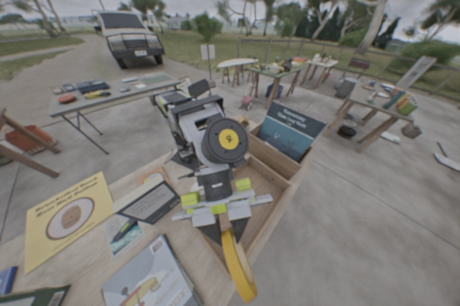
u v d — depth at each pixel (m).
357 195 1.380
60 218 0.470
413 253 0.985
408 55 6.611
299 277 0.885
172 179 0.633
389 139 2.168
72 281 0.353
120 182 0.604
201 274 0.390
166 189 0.423
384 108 1.440
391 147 2.045
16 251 0.385
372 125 2.548
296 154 0.674
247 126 1.005
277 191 0.604
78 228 0.452
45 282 0.343
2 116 1.117
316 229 1.121
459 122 3.030
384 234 1.097
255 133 0.795
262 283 0.858
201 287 0.369
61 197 0.528
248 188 0.226
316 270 0.915
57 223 0.456
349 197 1.359
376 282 0.860
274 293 0.823
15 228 0.972
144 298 0.327
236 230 0.208
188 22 42.776
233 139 0.143
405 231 1.114
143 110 2.503
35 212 0.476
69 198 0.528
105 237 0.442
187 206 0.207
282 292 0.827
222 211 0.192
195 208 0.211
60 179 1.337
